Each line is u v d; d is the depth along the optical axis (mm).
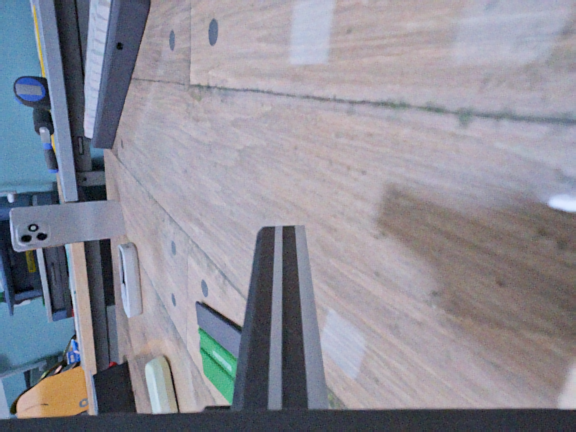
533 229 86
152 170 397
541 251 85
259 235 93
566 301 82
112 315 1008
